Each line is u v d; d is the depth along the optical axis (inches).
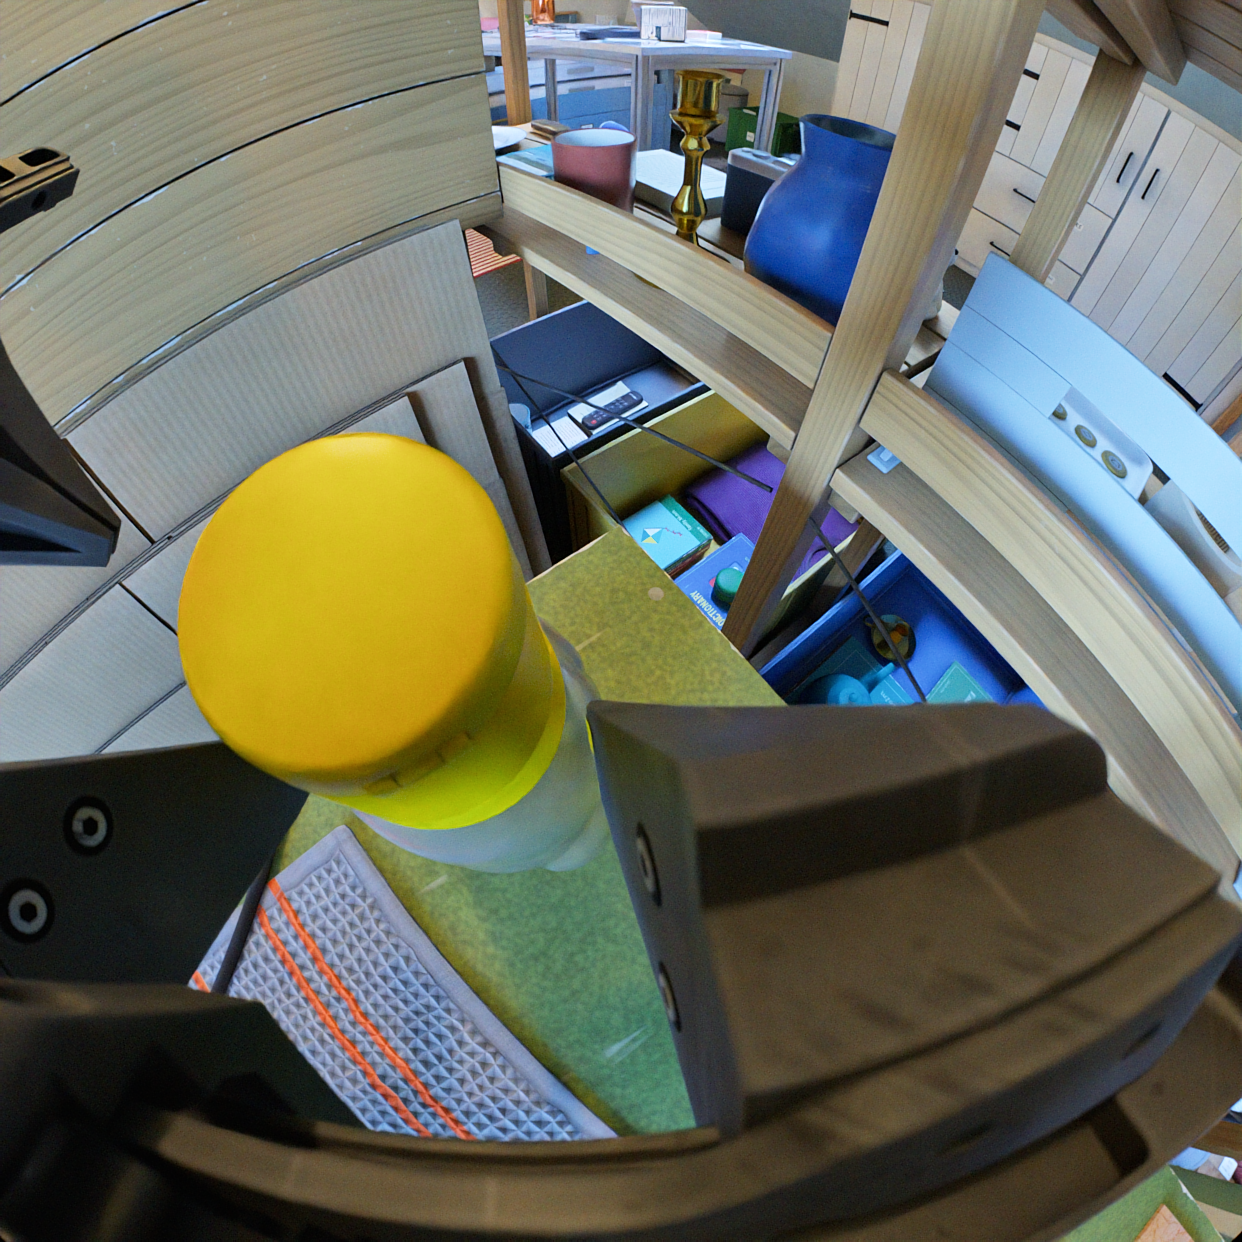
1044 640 9.81
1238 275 34.02
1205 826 7.48
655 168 19.60
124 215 8.42
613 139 15.68
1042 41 35.30
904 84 56.59
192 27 5.80
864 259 7.95
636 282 15.63
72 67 4.46
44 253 7.34
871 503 11.52
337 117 10.40
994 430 10.11
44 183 2.29
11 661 11.40
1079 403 13.34
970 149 5.17
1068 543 7.67
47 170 2.30
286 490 2.48
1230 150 24.63
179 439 12.51
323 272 12.51
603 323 45.88
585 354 47.67
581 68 66.81
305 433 15.40
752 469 44.55
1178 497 9.89
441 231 13.67
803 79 90.63
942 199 6.04
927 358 14.48
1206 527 10.78
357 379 15.39
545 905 6.98
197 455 13.23
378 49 9.34
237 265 11.98
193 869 2.47
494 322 59.06
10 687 11.22
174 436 12.34
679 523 40.42
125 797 2.11
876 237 7.45
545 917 6.89
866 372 9.54
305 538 2.39
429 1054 5.76
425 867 7.17
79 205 7.25
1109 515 8.54
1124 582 7.11
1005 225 61.73
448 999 6.18
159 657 15.51
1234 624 6.62
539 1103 5.49
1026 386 8.83
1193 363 47.19
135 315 10.67
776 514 14.84
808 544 15.82
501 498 22.73
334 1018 5.88
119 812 2.05
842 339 9.53
